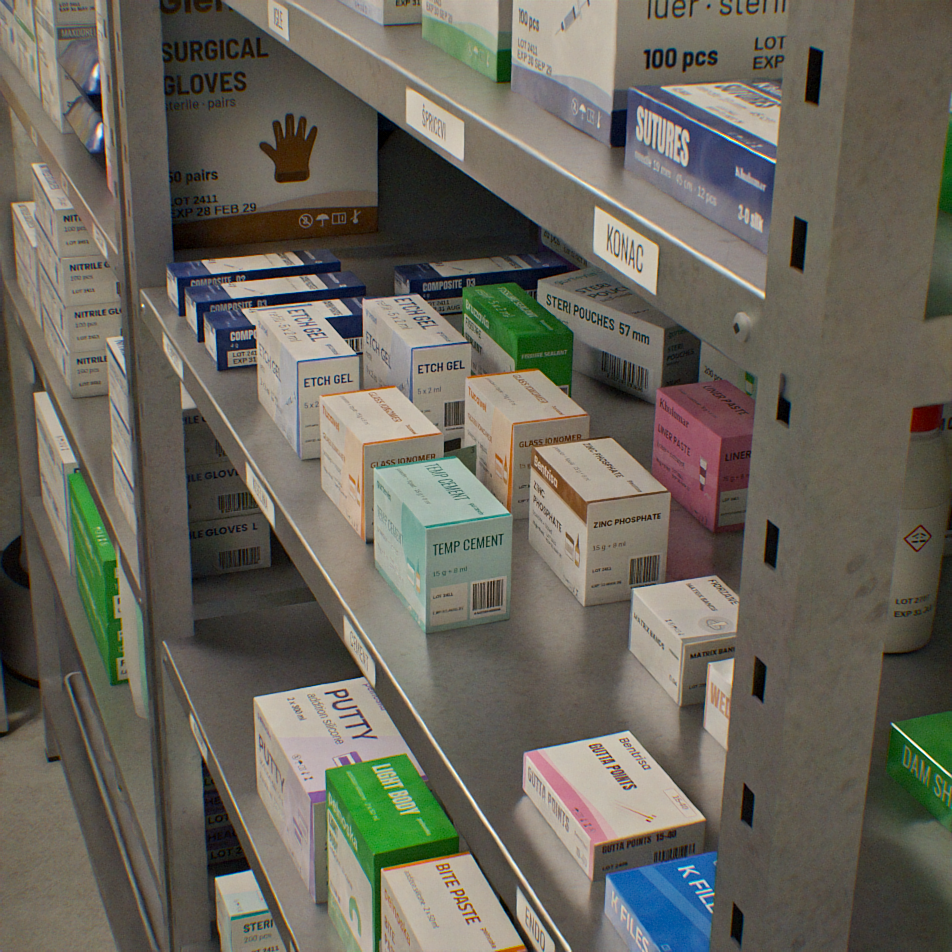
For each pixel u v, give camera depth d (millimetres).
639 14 720
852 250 528
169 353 1569
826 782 607
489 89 837
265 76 1746
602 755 926
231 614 1918
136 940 2577
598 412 1411
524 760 928
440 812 1324
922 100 516
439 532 1059
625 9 717
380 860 1281
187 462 1896
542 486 1161
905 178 524
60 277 2366
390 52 914
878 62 506
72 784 2933
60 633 3413
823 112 519
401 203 1950
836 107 512
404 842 1289
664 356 1407
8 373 3666
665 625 1016
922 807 926
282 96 1760
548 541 1163
